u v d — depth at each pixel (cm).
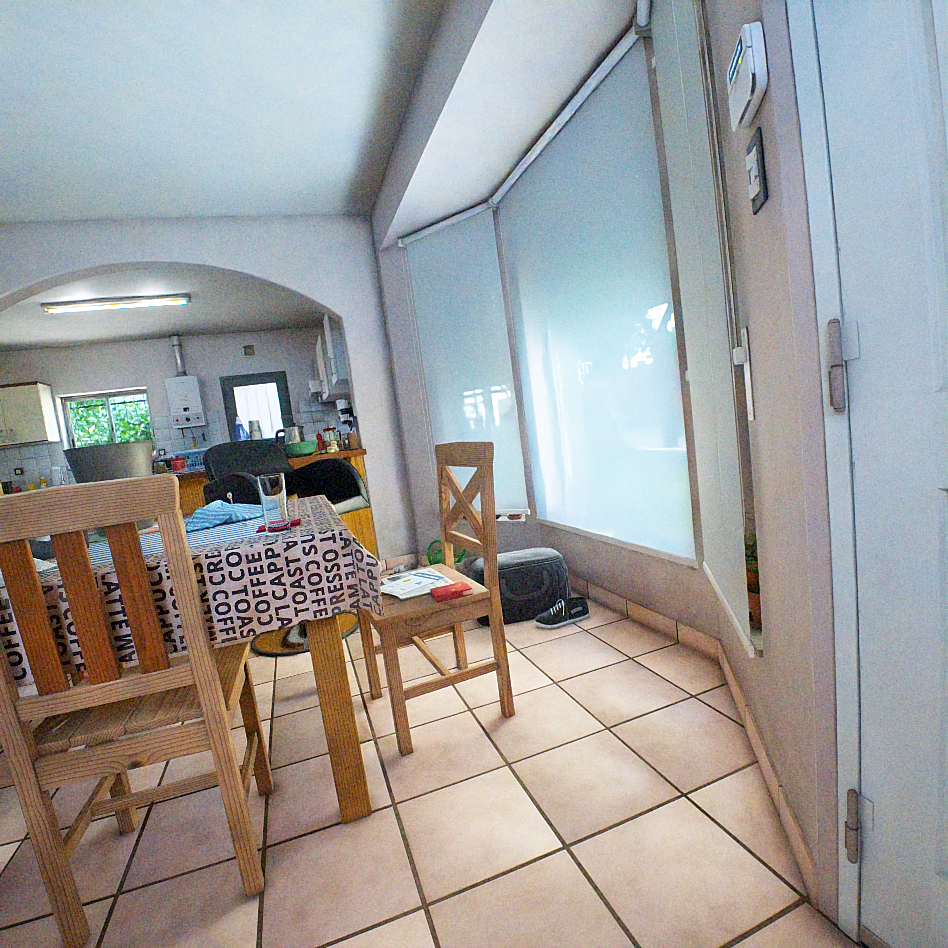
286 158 276.6
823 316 75.0
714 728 149.5
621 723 159.0
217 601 112.4
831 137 69.5
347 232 359.5
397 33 198.0
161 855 126.3
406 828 126.9
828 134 69.8
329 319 433.0
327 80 219.6
